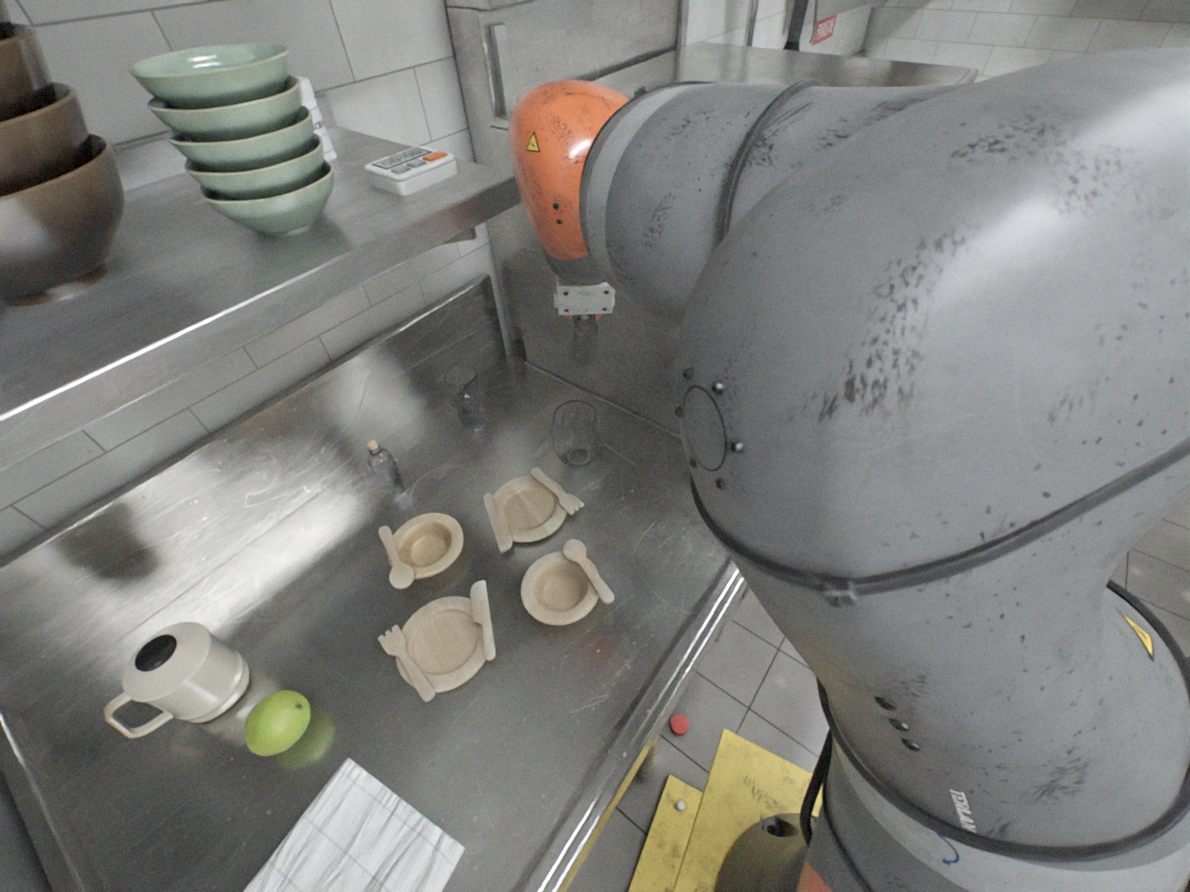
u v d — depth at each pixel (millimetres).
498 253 1016
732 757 718
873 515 116
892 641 135
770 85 255
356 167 588
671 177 253
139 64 391
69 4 481
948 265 101
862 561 122
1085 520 115
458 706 664
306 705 636
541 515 859
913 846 218
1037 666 136
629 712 653
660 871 1184
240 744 642
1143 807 166
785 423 119
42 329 376
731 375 130
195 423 721
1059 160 102
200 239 472
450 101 827
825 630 147
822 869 284
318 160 442
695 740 1375
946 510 112
